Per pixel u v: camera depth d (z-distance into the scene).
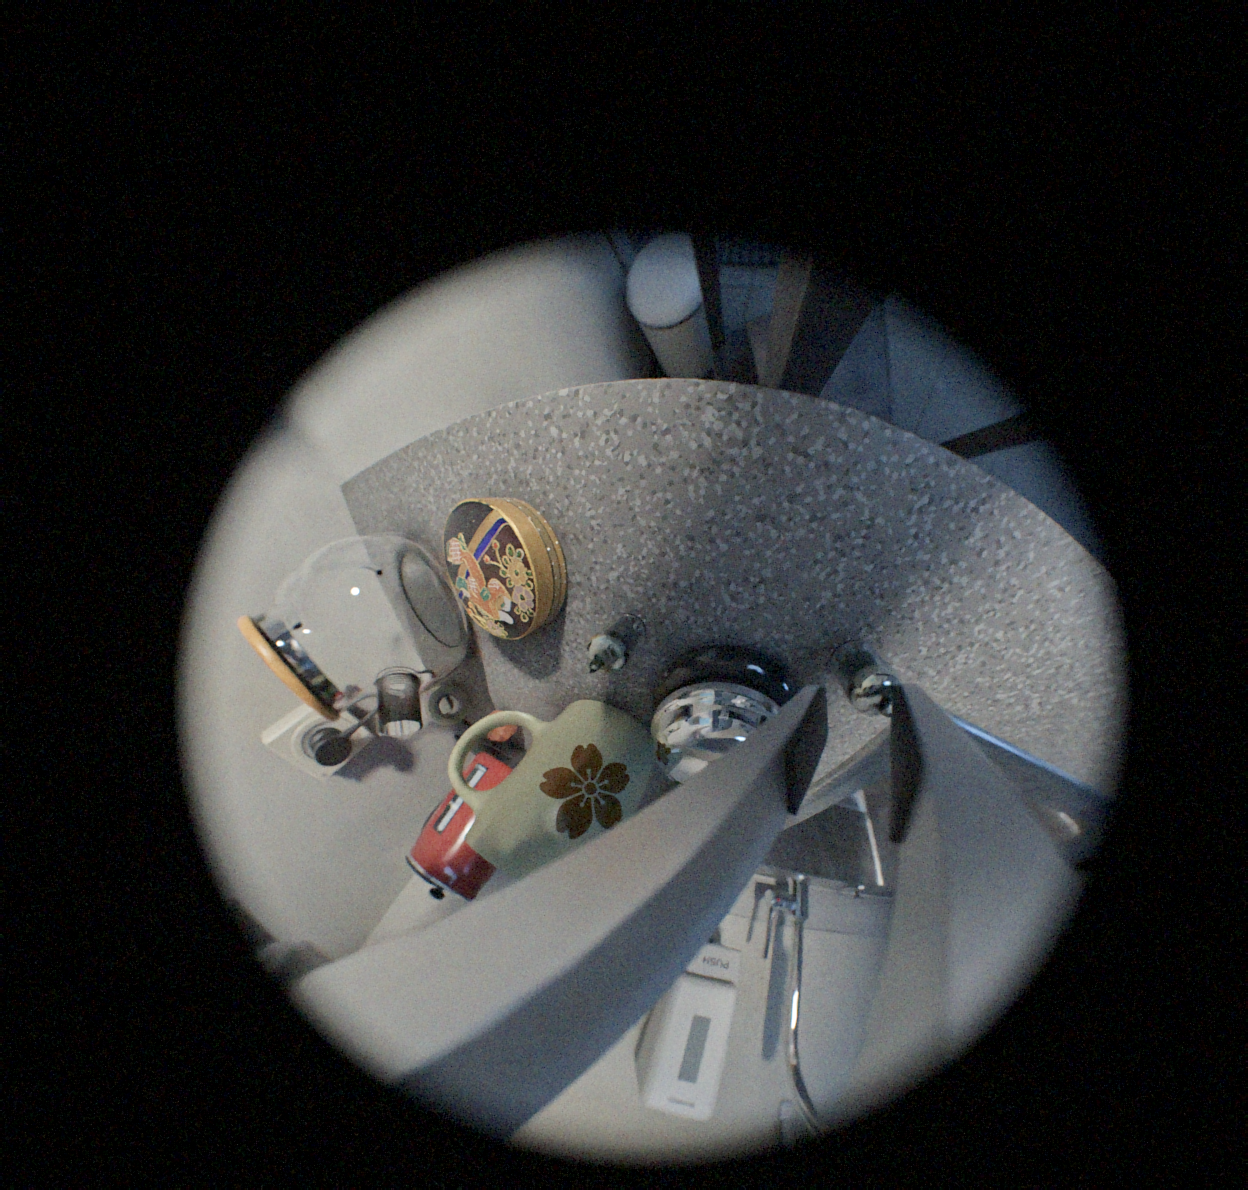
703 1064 0.130
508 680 0.194
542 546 0.084
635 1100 0.116
